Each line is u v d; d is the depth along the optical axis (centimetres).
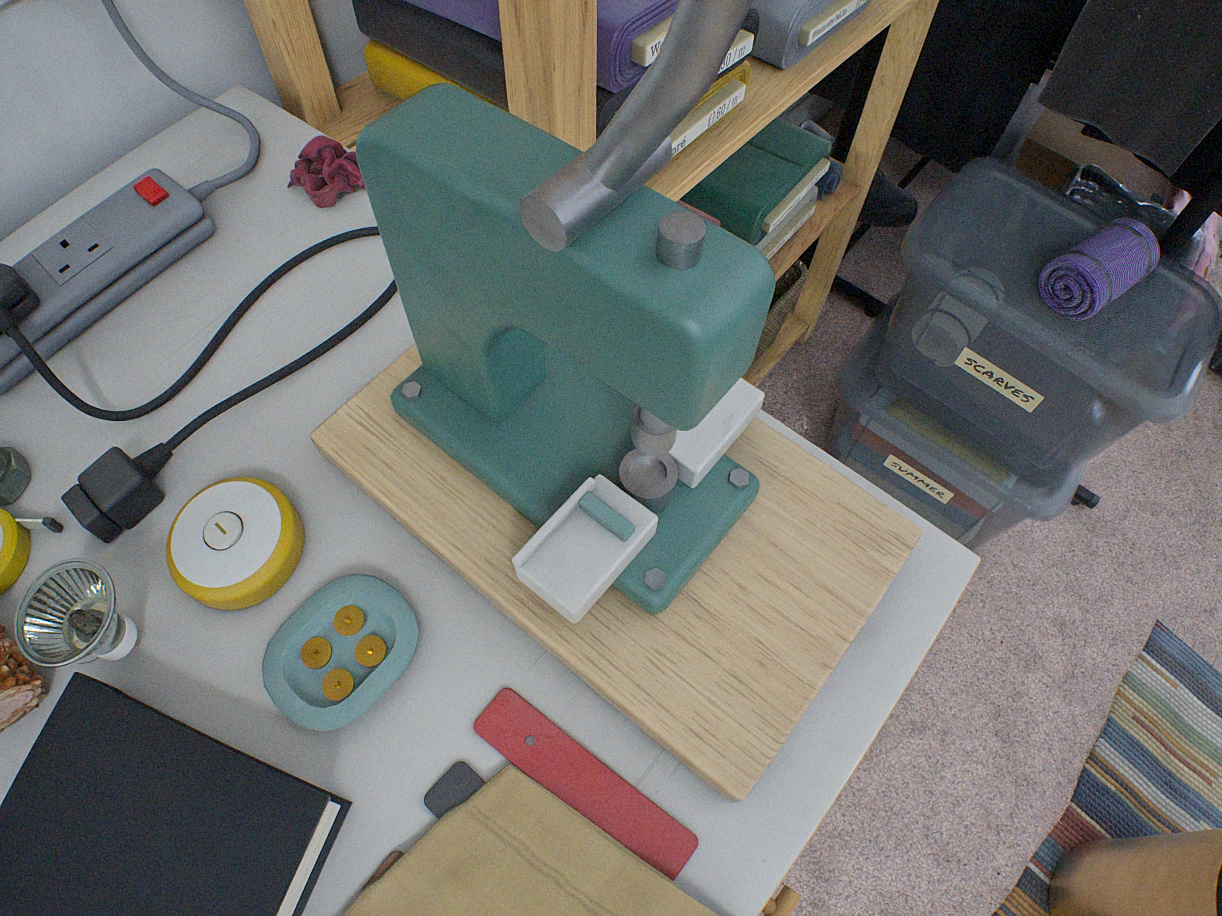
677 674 31.4
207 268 45.6
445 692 33.0
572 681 33.3
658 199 21.6
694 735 30.1
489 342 29.2
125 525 35.9
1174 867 70.2
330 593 34.0
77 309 42.0
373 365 41.8
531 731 31.9
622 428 35.2
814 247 138.2
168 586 35.2
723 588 33.3
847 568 33.8
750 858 29.7
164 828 26.8
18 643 28.2
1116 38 69.0
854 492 35.7
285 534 34.6
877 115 93.7
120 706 29.1
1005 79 113.5
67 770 27.6
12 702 29.9
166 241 44.1
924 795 98.7
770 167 85.8
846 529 34.7
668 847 29.6
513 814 30.0
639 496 31.5
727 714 30.5
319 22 60.1
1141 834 94.7
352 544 36.5
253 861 26.4
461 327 29.4
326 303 44.1
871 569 33.8
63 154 49.3
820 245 116.9
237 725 32.0
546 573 29.8
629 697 30.9
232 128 52.9
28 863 25.7
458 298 27.6
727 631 32.3
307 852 28.6
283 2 50.5
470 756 31.6
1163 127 72.3
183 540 33.9
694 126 55.6
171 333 43.0
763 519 35.0
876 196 135.7
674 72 15.2
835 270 121.4
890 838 96.0
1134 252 72.5
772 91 63.4
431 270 27.5
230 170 50.4
